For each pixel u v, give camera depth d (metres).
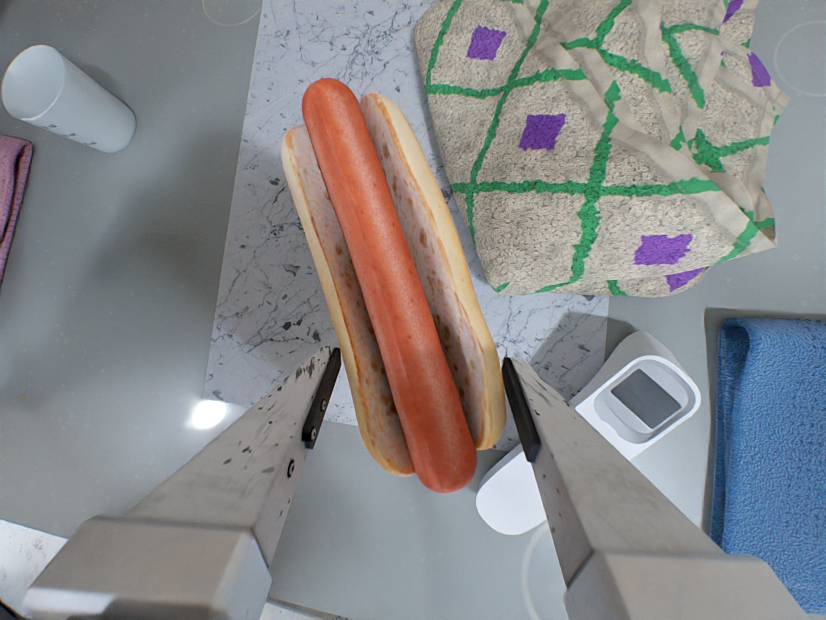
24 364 0.265
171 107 0.262
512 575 0.200
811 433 0.173
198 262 0.248
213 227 0.248
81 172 0.271
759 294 0.191
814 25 0.196
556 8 0.190
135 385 0.248
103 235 0.263
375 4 0.240
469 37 0.198
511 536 0.201
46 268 0.269
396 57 0.234
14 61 0.219
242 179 0.245
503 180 0.168
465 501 0.207
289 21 0.250
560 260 0.159
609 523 0.056
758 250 0.144
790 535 0.171
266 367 0.232
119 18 0.277
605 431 0.163
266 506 0.057
